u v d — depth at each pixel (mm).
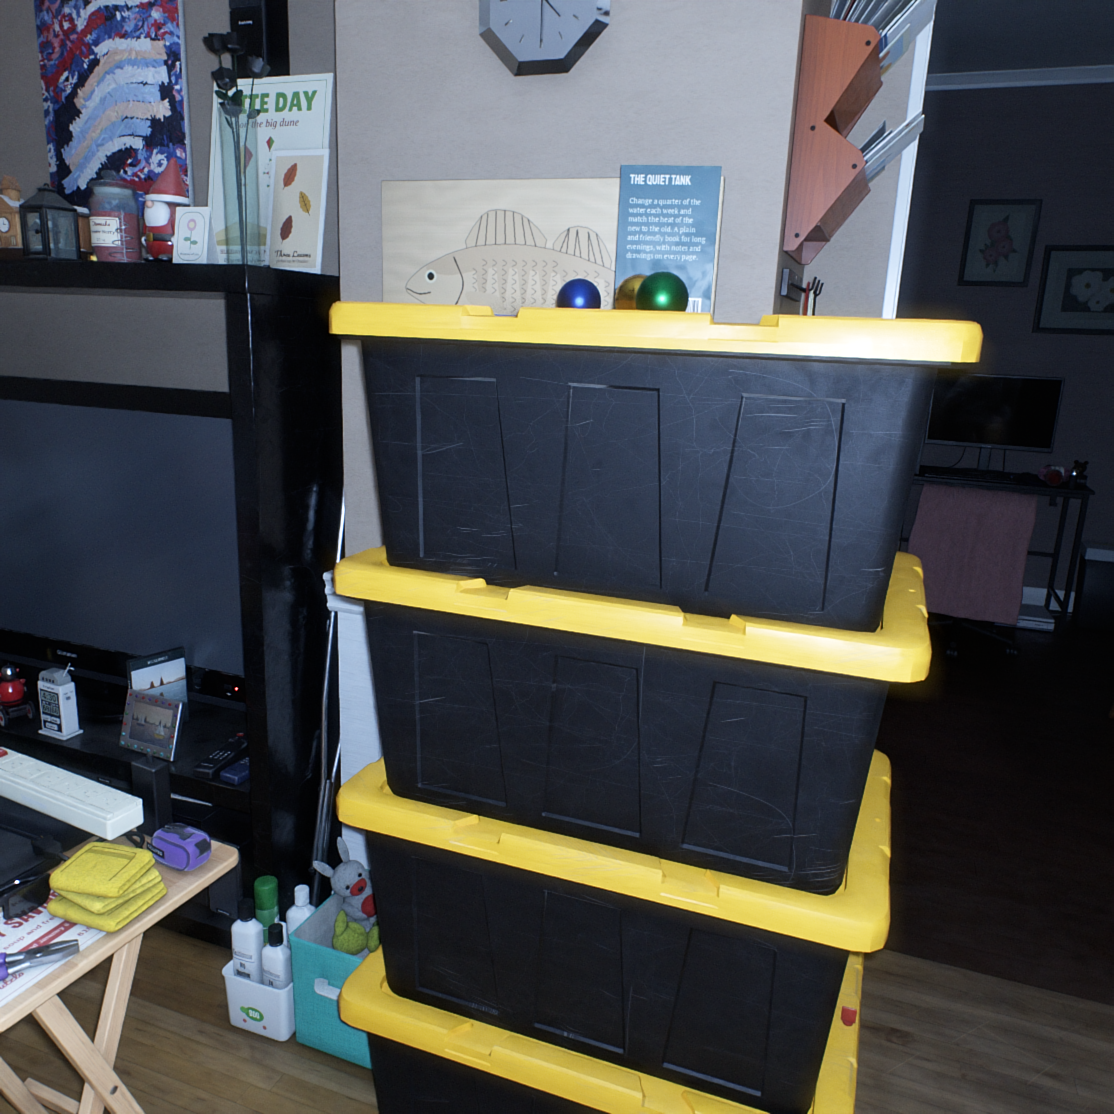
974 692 3711
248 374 1647
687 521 1070
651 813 1176
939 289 4844
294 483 1803
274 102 1829
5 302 2503
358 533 1847
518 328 1048
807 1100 1200
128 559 2156
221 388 2312
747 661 1046
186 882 1151
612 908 1213
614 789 1190
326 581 1870
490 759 1247
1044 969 2053
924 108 4686
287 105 1819
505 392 1102
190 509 2056
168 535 2096
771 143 1419
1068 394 4740
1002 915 2245
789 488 1021
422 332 1091
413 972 1375
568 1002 1290
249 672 1801
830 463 997
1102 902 2316
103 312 2392
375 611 1237
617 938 1225
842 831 1091
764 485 1030
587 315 1019
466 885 1291
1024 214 4621
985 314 4794
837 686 1036
